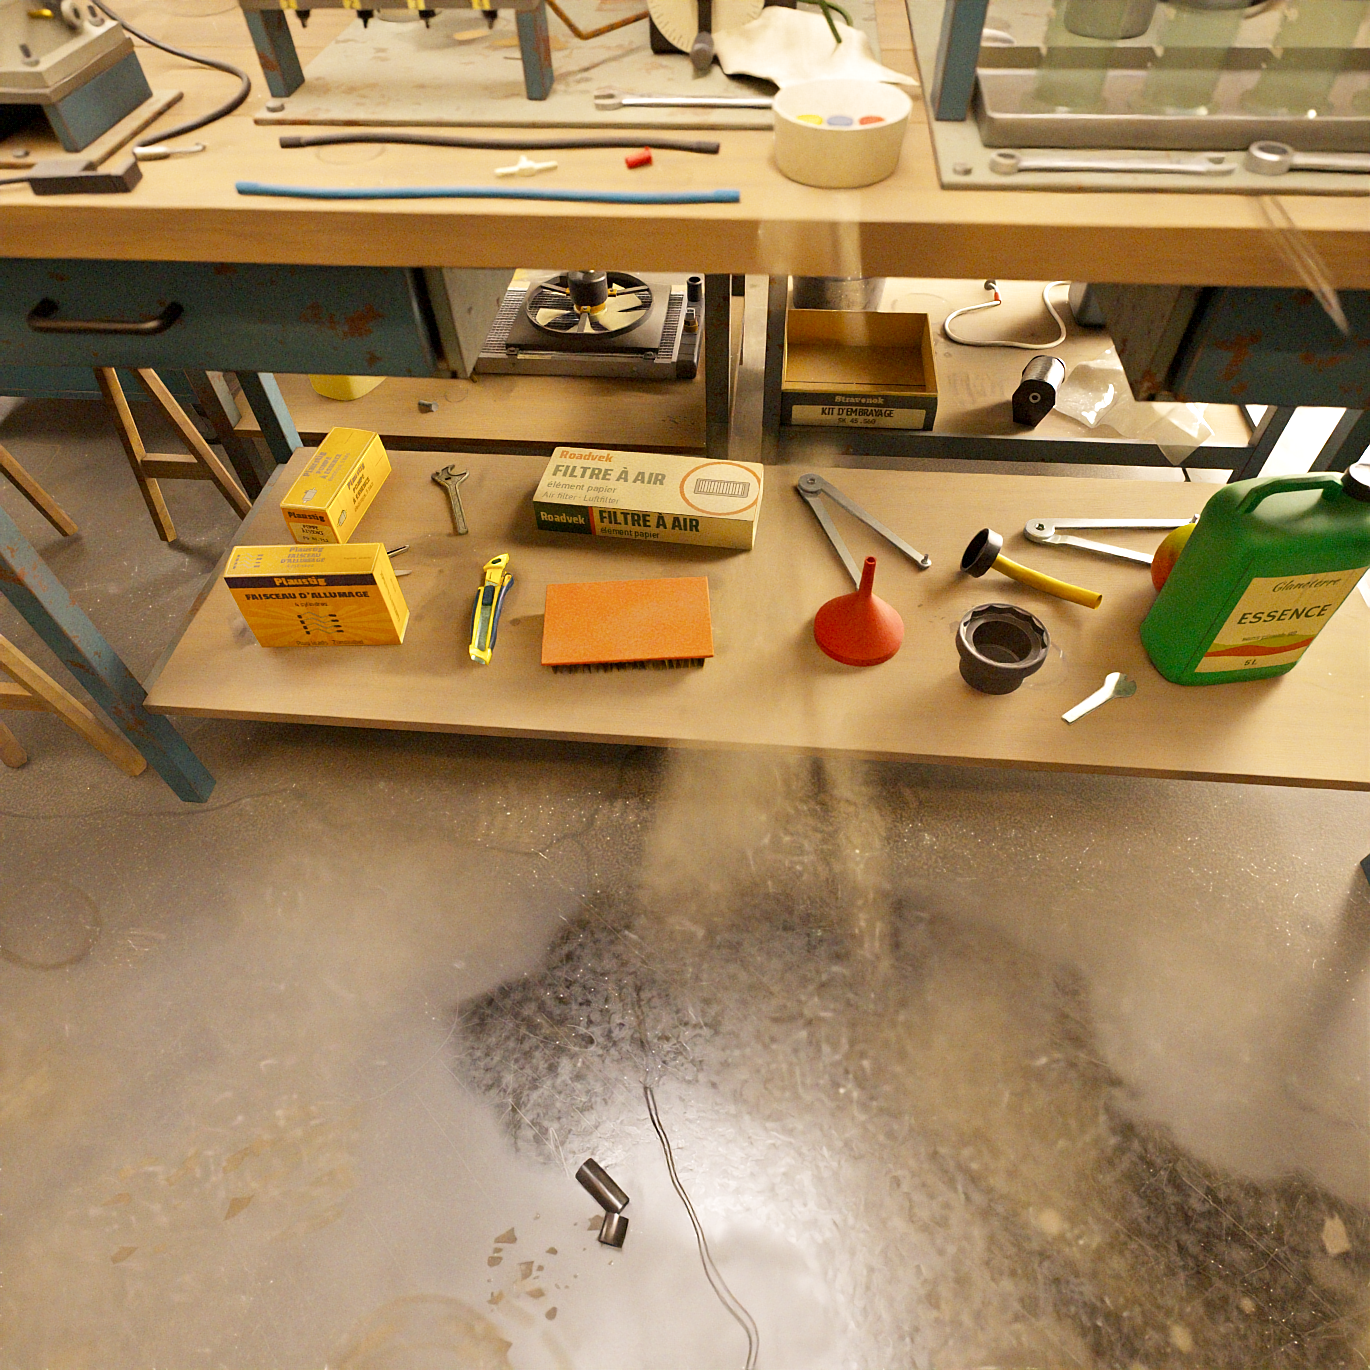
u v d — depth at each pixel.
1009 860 1.287
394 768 1.411
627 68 0.769
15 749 1.389
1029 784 1.366
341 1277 0.987
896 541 1.375
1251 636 1.118
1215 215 0.585
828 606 1.261
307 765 1.418
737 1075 1.111
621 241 0.620
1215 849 1.291
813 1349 0.938
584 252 0.628
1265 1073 1.099
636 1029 1.149
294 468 1.539
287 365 0.772
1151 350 0.720
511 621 1.301
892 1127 1.070
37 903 1.279
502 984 1.190
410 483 1.506
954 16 0.628
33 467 1.922
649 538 1.399
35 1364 0.945
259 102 0.755
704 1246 0.998
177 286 0.724
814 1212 1.016
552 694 1.214
